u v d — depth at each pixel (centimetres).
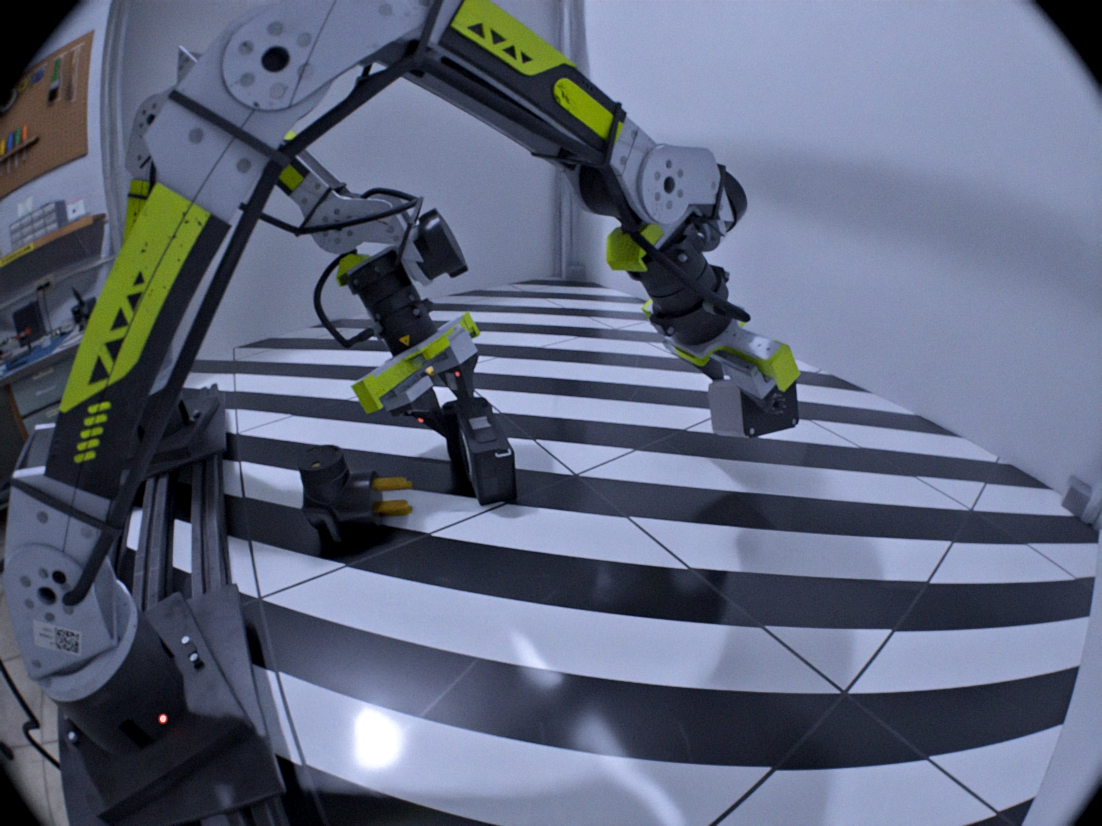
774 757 25.9
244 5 58.0
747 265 83.5
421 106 89.4
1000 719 23.8
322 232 41.8
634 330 91.5
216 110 13.7
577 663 33.2
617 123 25.3
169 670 22.6
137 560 35.1
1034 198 38.6
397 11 15.7
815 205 68.0
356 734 27.6
